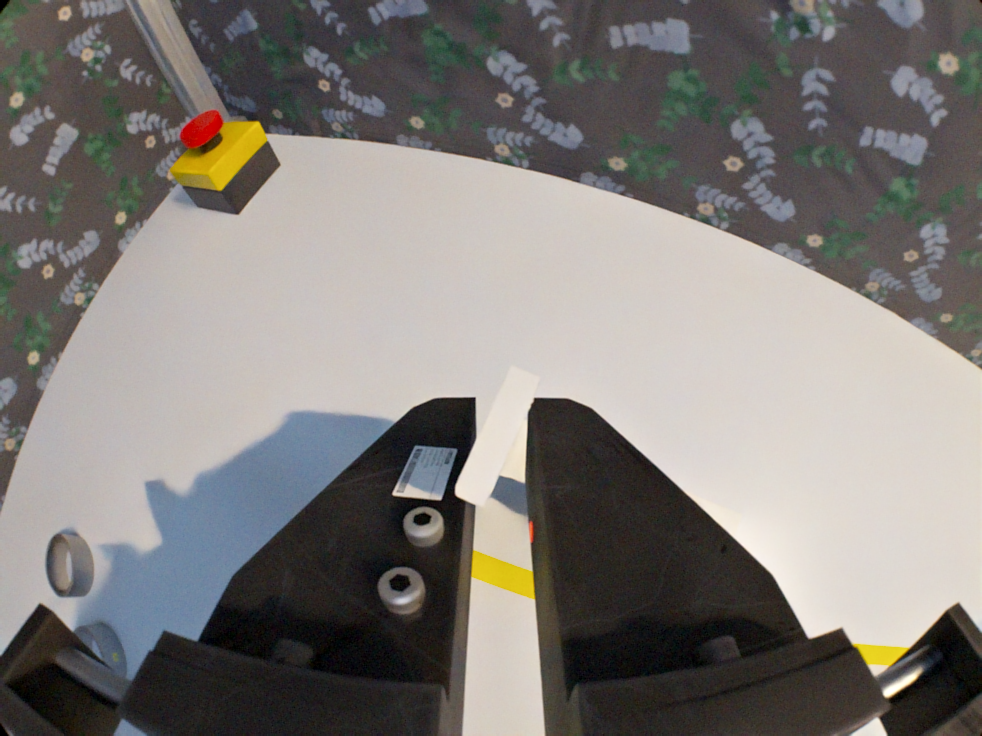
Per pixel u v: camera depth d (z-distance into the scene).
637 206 0.279
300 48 0.237
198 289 0.265
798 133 0.174
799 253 0.250
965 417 0.199
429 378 0.230
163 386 0.233
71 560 0.162
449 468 0.072
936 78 0.093
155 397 0.230
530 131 0.262
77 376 0.239
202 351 0.242
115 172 0.249
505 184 0.290
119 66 0.198
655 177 0.256
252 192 0.297
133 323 0.257
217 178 0.255
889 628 0.150
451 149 0.303
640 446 0.210
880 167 0.158
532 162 0.288
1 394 0.188
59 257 0.222
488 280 0.255
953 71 0.083
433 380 0.229
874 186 0.171
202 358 0.240
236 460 0.212
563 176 0.290
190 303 0.260
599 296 0.248
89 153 0.214
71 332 0.256
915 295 0.213
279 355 0.239
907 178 0.151
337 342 0.241
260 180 0.300
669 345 0.233
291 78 0.268
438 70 0.235
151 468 0.209
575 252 0.262
